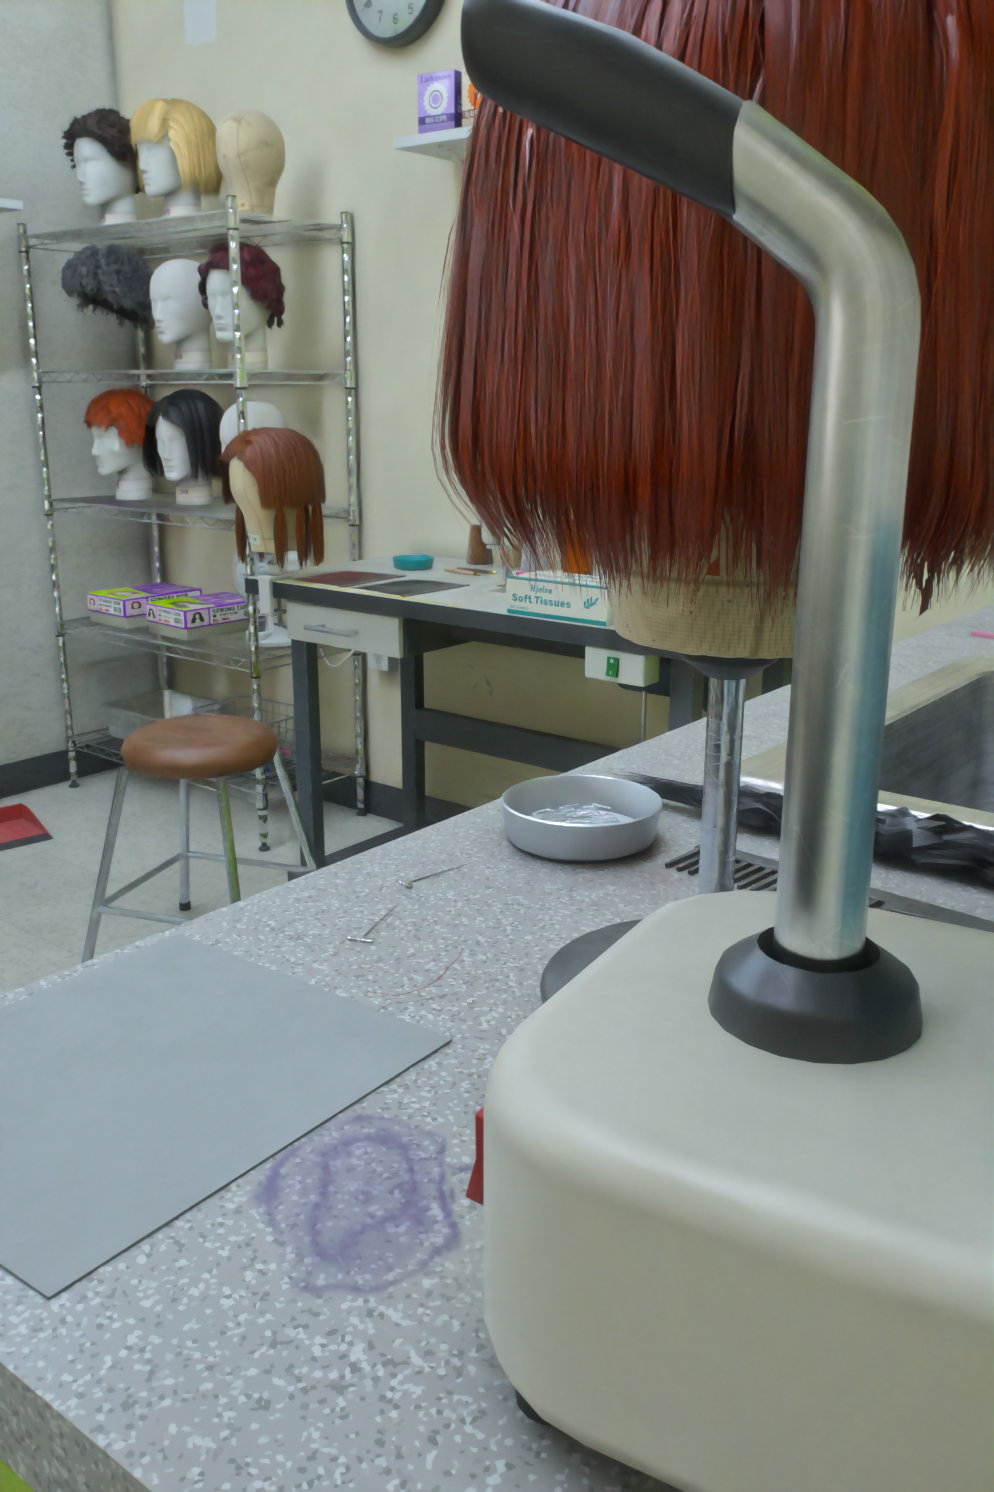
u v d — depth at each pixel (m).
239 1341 0.372
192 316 3.275
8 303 3.485
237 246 2.910
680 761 0.949
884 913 0.428
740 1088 0.321
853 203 0.297
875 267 0.296
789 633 0.486
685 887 0.710
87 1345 0.370
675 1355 0.295
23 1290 0.393
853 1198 0.277
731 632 0.486
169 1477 0.326
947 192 0.383
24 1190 0.437
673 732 1.028
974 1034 0.348
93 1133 0.471
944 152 0.377
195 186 3.150
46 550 3.707
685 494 0.414
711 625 0.487
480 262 0.471
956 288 0.385
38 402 3.523
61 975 0.602
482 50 0.294
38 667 3.754
